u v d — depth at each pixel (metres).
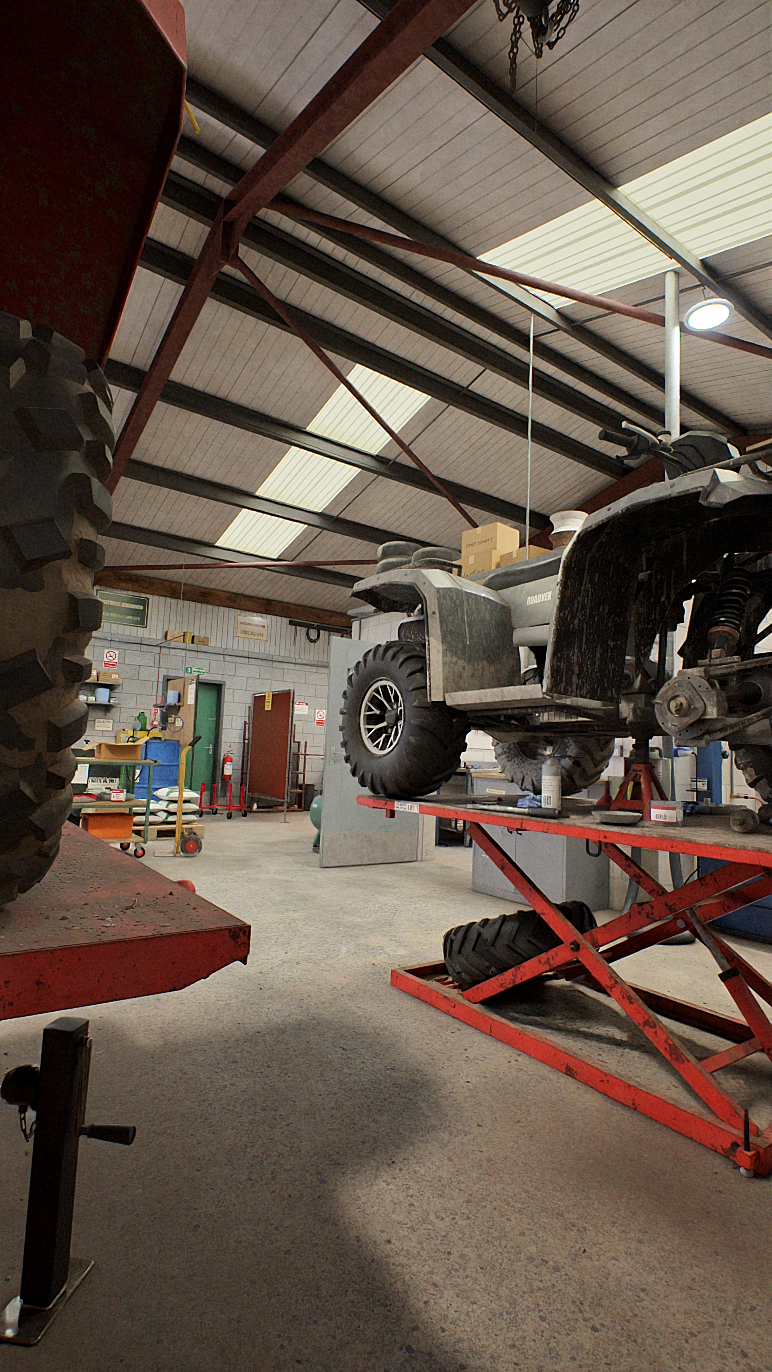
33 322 1.010
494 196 4.669
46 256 0.979
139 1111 1.855
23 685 0.495
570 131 3.946
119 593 10.395
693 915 2.293
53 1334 1.146
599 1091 2.073
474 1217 1.483
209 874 5.368
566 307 6.003
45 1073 1.233
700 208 4.417
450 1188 1.580
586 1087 2.100
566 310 6.057
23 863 0.607
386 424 7.519
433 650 2.531
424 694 2.582
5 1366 1.084
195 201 5.126
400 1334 1.175
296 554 10.490
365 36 3.567
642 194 4.392
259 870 5.640
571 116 3.833
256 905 4.368
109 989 0.608
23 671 0.493
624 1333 1.197
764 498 1.913
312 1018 2.553
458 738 2.623
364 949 3.485
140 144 0.884
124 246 0.988
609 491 9.329
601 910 4.652
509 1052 2.329
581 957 2.229
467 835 7.654
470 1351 1.148
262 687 11.514
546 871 4.600
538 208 4.706
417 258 5.673
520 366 7.215
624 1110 1.970
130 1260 1.318
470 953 2.670
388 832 6.292
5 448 0.506
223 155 4.804
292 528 9.812
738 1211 1.541
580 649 2.205
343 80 3.664
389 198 4.925
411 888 5.145
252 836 7.827
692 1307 1.261
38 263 0.980
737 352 6.213
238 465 8.283
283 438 7.670
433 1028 2.507
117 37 0.764
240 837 7.694
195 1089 1.987
